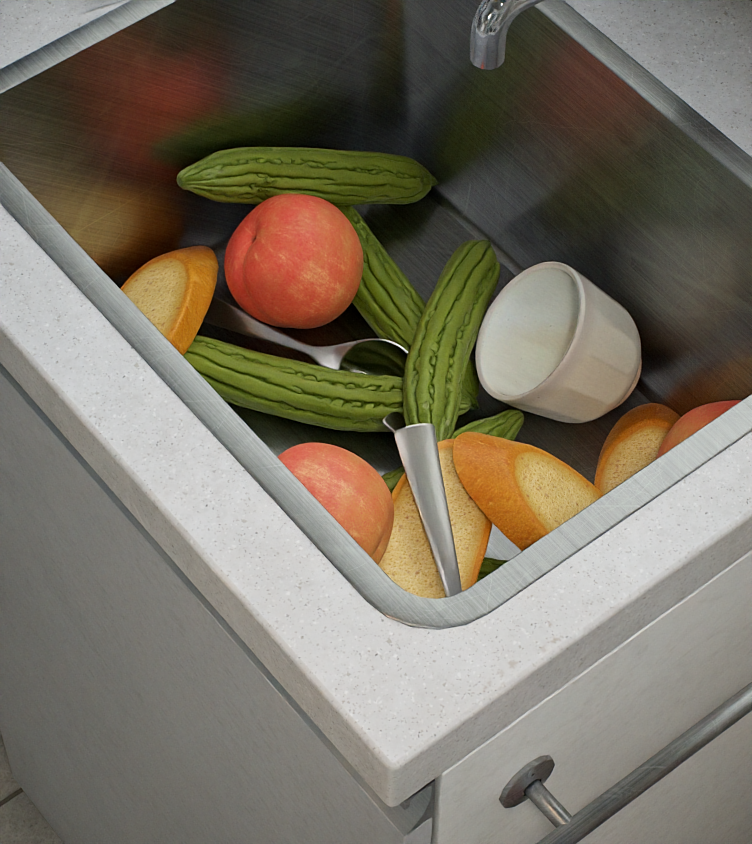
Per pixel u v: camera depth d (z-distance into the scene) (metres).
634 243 1.307
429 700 1.004
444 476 1.253
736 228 1.212
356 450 1.354
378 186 1.429
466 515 1.250
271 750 1.162
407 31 1.394
